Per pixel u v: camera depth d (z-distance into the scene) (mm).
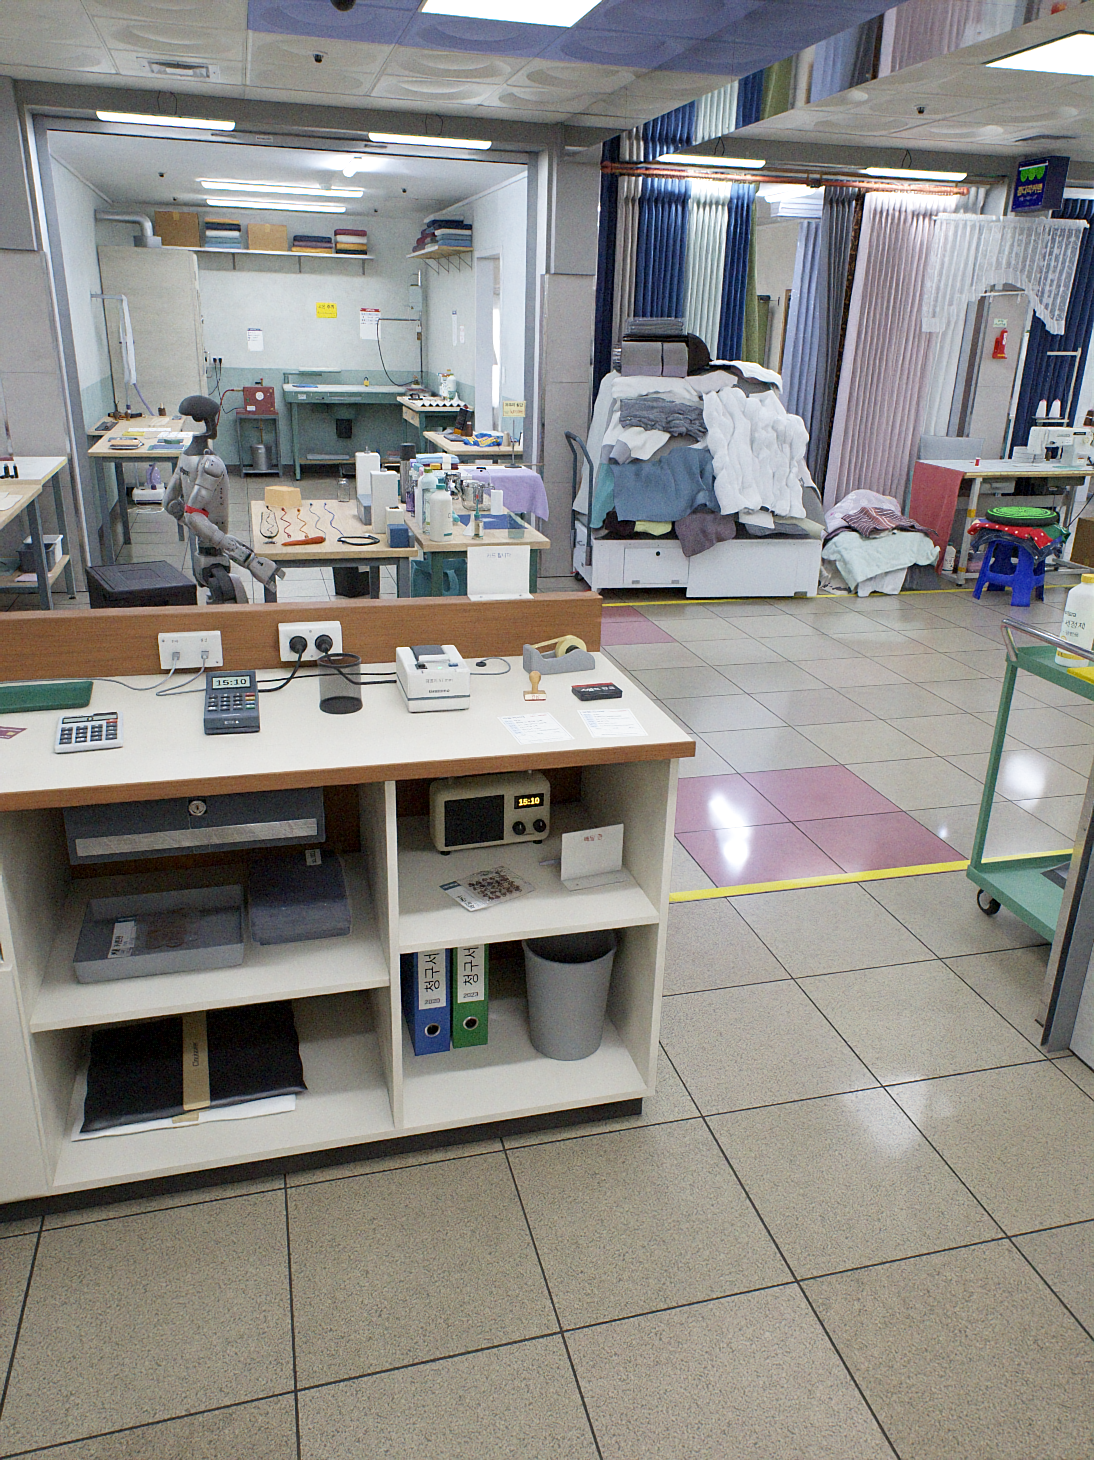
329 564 4097
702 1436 1692
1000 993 2836
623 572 6593
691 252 6765
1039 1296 1955
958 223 7030
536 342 6872
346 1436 1676
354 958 2113
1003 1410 1749
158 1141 2111
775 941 3041
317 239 10636
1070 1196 2181
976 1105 2425
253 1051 2303
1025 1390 1783
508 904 2165
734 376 6671
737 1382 1778
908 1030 2674
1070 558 7995
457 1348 1821
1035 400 7750
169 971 2045
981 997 2818
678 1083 2463
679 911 3180
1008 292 7346
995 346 7502
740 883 3349
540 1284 1944
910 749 4458
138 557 7456
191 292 9267
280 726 1990
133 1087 2187
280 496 4888
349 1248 2007
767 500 6497
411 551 4122
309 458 11264
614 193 6639
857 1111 2394
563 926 2093
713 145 6577
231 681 2073
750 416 6531
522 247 7436
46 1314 1865
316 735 1952
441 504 4117
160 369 9410
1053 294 7347
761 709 4871
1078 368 7759
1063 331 7446
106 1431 1677
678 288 6834
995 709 4959
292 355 11167
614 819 2384
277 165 7279
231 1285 1926
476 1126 2258
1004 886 3125
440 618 2364
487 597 2398
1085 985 2555
